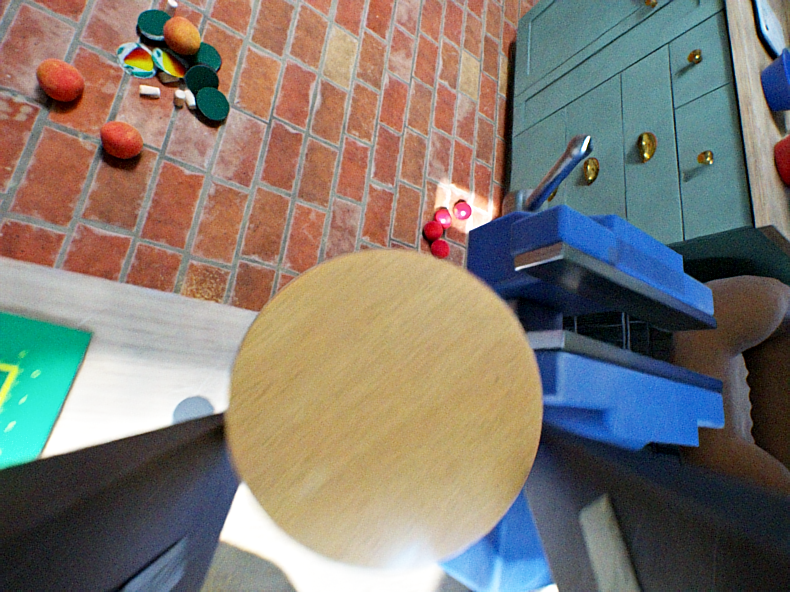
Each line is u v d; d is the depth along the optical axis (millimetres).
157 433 73
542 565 192
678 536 50
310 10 1321
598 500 68
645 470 63
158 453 61
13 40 873
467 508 87
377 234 1325
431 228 1389
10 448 147
